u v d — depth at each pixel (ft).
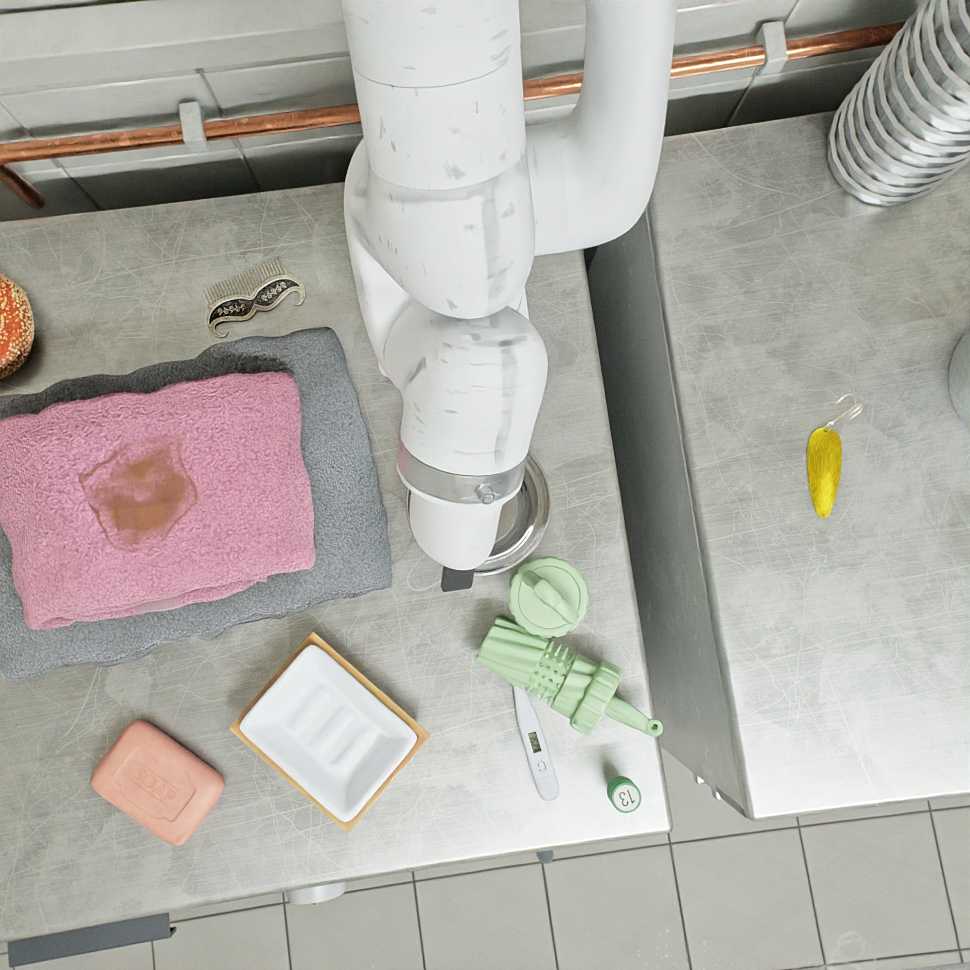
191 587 2.961
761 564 3.307
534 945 6.300
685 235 3.388
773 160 3.410
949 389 3.353
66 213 3.916
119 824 3.224
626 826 3.239
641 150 2.346
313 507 3.097
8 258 3.358
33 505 2.905
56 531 2.888
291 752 3.129
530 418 2.276
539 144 2.460
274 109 3.325
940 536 3.320
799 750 3.263
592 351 3.356
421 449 2.286
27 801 3.227
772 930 6.322
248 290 3.359
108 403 2.955
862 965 6.314
